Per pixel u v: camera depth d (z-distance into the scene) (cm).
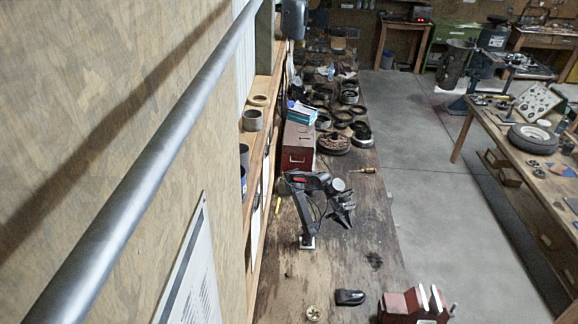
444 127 497.8
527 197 348.0
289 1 243.0
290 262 184.5
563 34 600.0
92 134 25.3
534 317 266.8
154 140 24.4
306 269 181.5
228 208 80.3
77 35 22.8
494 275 296.2
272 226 204.4
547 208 255.2
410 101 560.4
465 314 265.7
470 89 520.4
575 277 265.1
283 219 209.4
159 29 35.5
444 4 635.4
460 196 377.2
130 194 20.0
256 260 161.4
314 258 187.4
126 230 18.6
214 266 67.7
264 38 194.9
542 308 273.4
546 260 312.3
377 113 521.2
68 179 23.0
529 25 629.5
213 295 68.7
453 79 504.9
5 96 17.6
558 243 289.9
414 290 152.3
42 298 14.7
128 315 33.2
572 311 230.9
